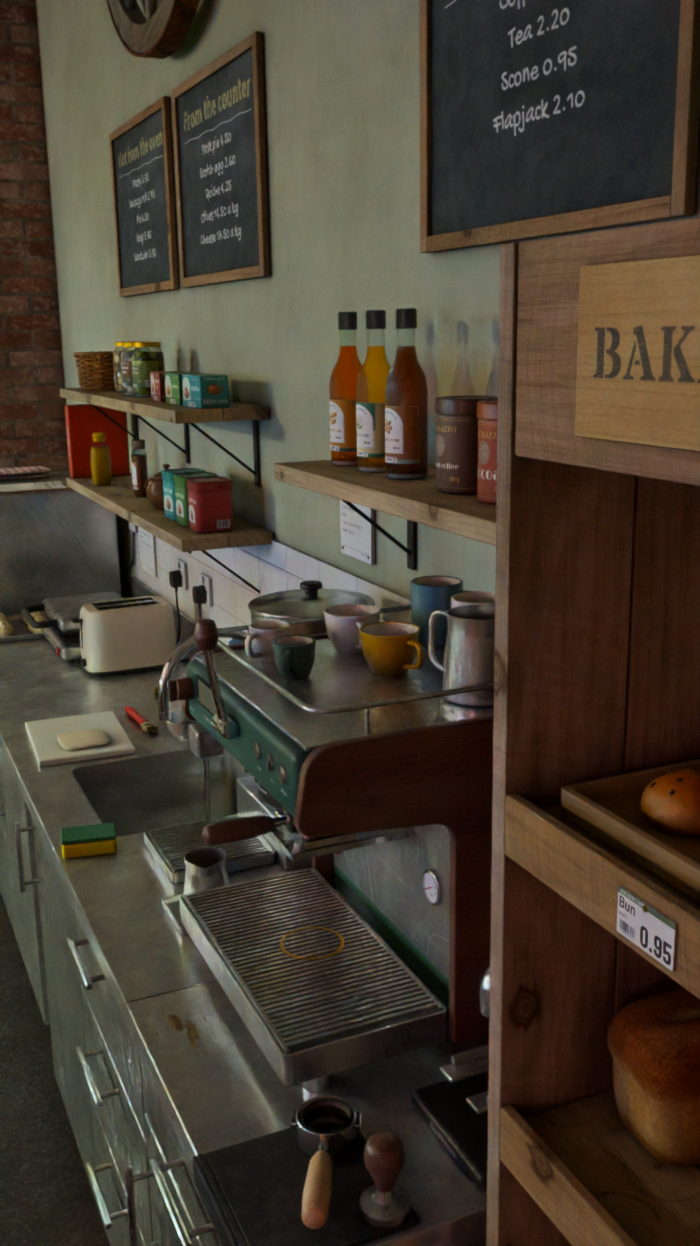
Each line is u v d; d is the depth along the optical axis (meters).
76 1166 2.665
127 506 3.280
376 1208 1.265
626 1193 1.089
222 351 3.032
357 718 1.462
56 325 4.984
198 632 1.510
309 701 1.533
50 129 4.714
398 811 1.412
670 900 0.889
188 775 2.755
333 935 1.713
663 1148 1.114
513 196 1.698
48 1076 2.991
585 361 0.901
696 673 1.165
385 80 2.041
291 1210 1.286
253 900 1.902
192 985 1.744
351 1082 1.512
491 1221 1.228
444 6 1.813
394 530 2.214
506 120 1.692
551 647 1.085
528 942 1.151
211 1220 1.318
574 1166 1.126
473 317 1.860
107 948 1.853
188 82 2.971
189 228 3.135
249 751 1.515
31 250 4.878
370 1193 1.287
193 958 1.819
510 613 1.058
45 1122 2.816
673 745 1.173
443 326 1.952
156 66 3.281
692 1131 1.108
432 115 1.885
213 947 1.691
